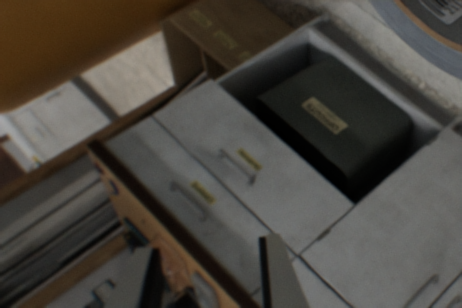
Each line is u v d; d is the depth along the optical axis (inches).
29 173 88.73
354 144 72.66
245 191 65.31
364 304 59.42
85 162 92.85
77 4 79.69
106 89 190.02
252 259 60.86
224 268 59.98
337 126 73.92
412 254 63.15
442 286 61.44
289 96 75.83
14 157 201.45
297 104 75.22
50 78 84.65
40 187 89.55
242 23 92.05
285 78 85.25
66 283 79.95
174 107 70.79
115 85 180.24
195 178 65.56
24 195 88.52
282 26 92.63
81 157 93.28
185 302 71.24
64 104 194.97
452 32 8.52
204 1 93.91
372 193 66.95
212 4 93.72
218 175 66.10
